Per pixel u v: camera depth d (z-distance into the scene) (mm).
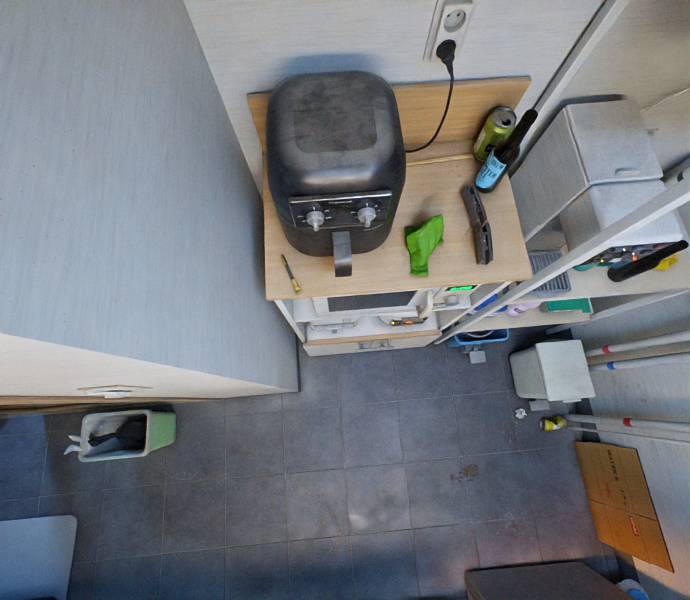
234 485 1721
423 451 1770
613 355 1562
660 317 1326
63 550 1635
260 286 1024
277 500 1705
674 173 1160
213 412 1812
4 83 236
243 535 1664
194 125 583
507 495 1719
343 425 1801
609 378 1596
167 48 500
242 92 754
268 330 1093
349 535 1667
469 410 1825
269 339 1097
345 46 676
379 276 815
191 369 495
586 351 1610
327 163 549
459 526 1681
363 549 1652
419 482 1731
